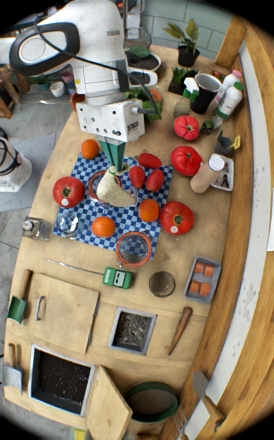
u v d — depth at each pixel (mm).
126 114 281
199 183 626
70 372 621
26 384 533
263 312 341
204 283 622
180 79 693
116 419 358
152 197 676
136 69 251
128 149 708
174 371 571
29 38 166
